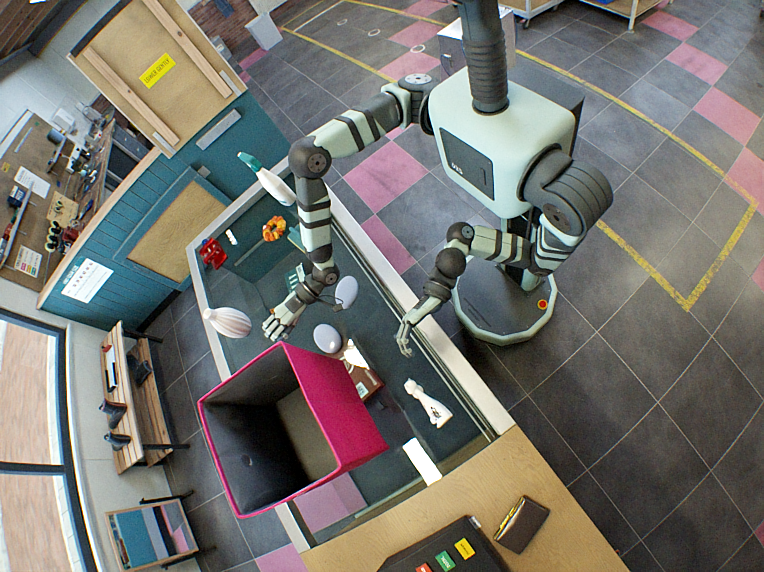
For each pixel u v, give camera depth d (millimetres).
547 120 457
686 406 1115
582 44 2232
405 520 628
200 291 1152
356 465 570
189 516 1739
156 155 1691
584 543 477
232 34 4781
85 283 1921
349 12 3905
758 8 1660
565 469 1237
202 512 1725
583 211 417
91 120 3807
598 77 2036
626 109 1846
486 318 1441
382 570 525
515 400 1459
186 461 1928
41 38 2825
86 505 1206
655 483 1036
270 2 4623
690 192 1476
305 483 726
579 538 486
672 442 1080
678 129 1640
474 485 617
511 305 1423
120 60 1261
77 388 1729
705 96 1632
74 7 2872
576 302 1534
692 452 1015
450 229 707
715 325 1184
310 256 734
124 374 1873
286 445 785
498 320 1418
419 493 647
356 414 686
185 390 2180
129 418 1699
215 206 2178
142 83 1401
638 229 1538
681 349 1226
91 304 2068
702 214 1403
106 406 1602
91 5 3068
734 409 990
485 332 1418
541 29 2473
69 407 1557
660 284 1386
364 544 628
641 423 1182
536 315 1364
